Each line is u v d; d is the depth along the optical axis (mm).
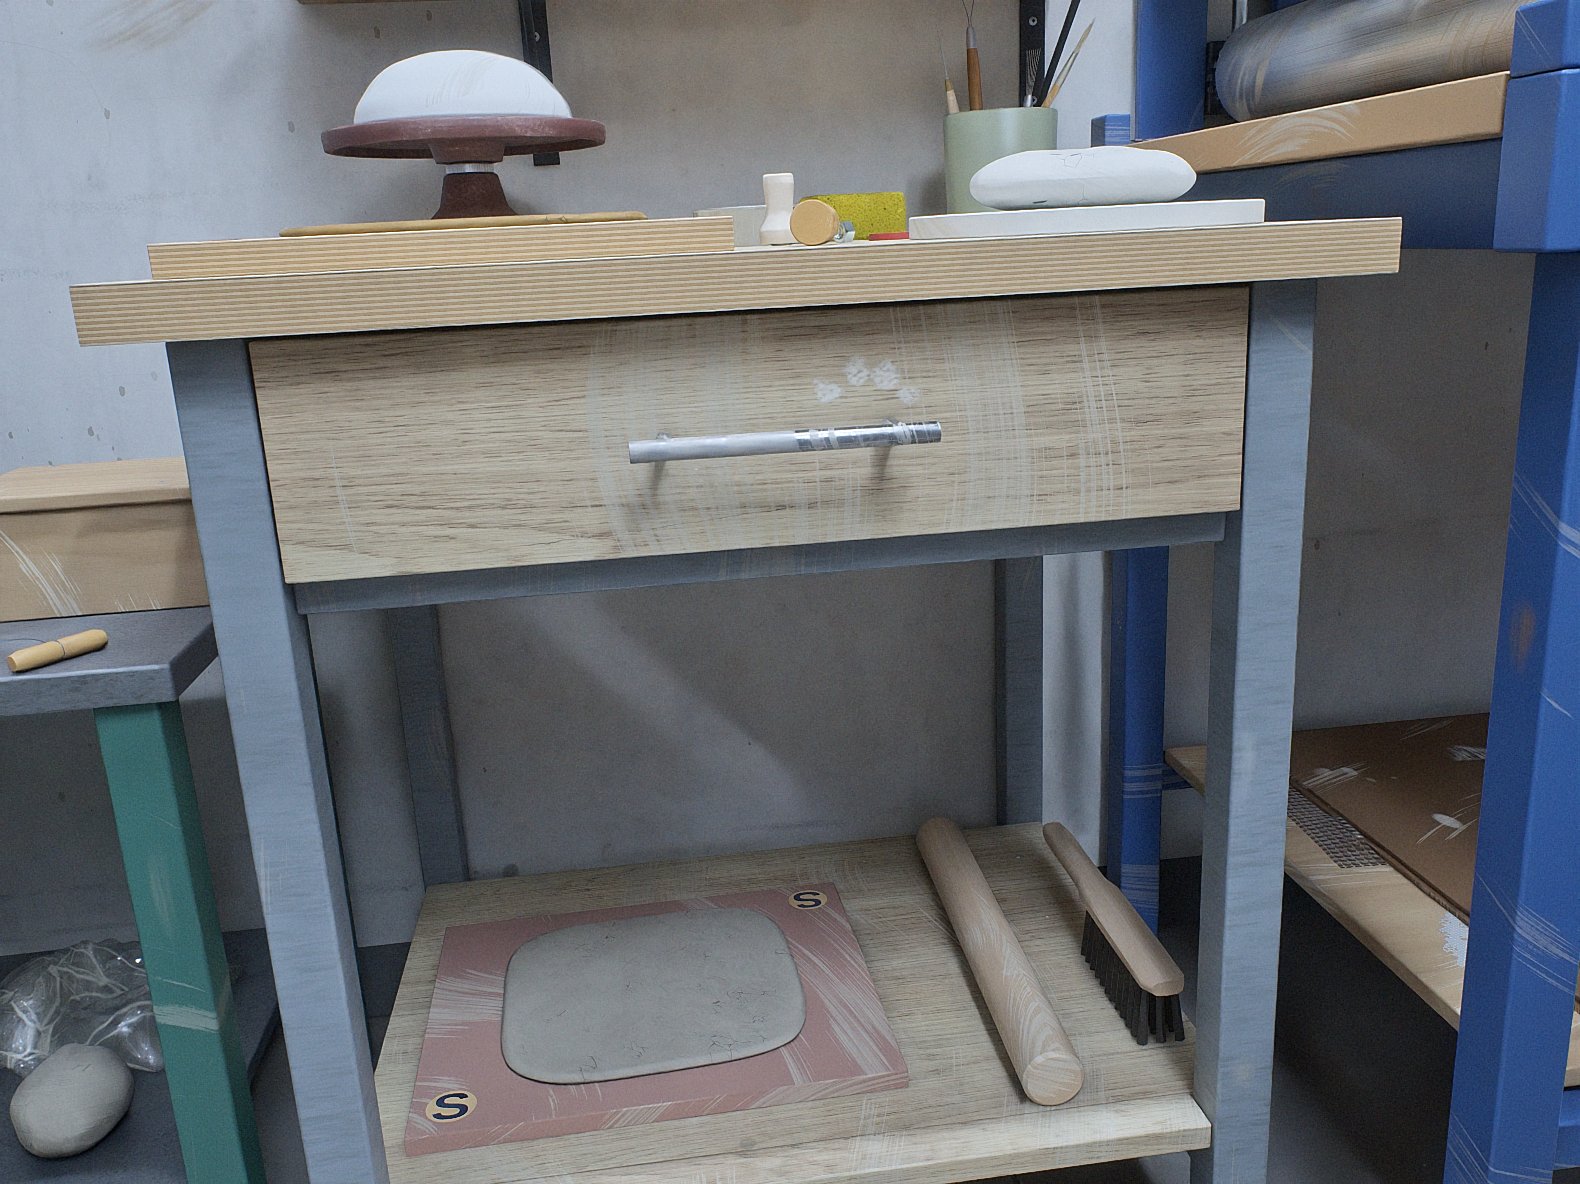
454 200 1038
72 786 1306
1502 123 681
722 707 1376
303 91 1173
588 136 1012
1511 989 774
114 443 1228
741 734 1387
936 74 1242
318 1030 799
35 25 1131
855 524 762
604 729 1365
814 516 758
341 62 1171
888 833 1440
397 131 946
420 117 966
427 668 1258
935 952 1146
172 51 1151
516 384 716
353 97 1179
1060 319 747
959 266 702
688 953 1119
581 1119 932
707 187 1240
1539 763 735
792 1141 915
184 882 861
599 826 1392
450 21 1174
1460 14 860
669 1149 914
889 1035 1005
